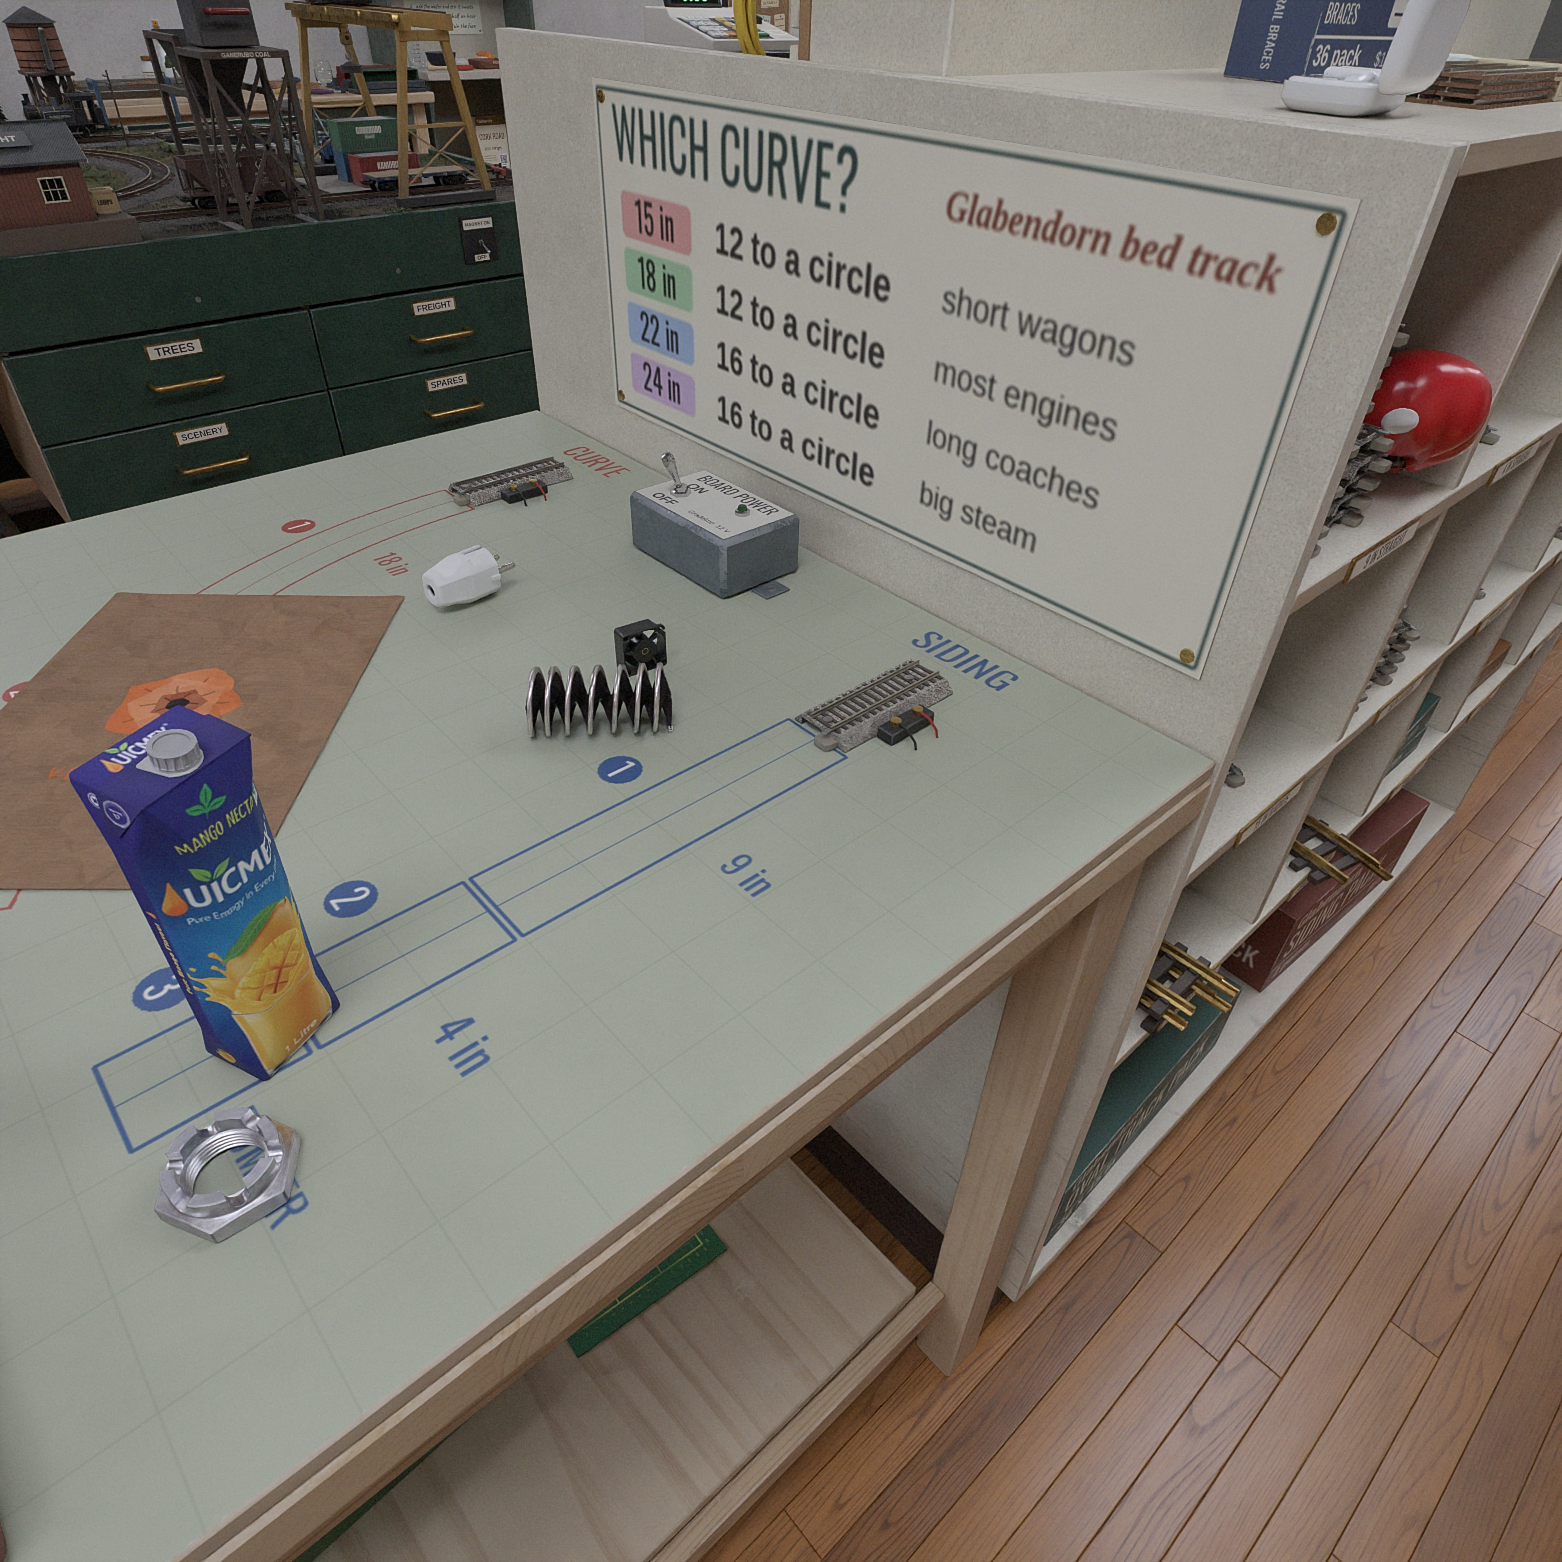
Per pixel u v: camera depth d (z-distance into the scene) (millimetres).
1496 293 637
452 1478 888
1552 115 558
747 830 563
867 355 708
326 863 532
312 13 1949
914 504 732
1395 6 675
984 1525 1023
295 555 799
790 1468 1057
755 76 682
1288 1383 1137
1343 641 800
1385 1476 1067
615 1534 860
